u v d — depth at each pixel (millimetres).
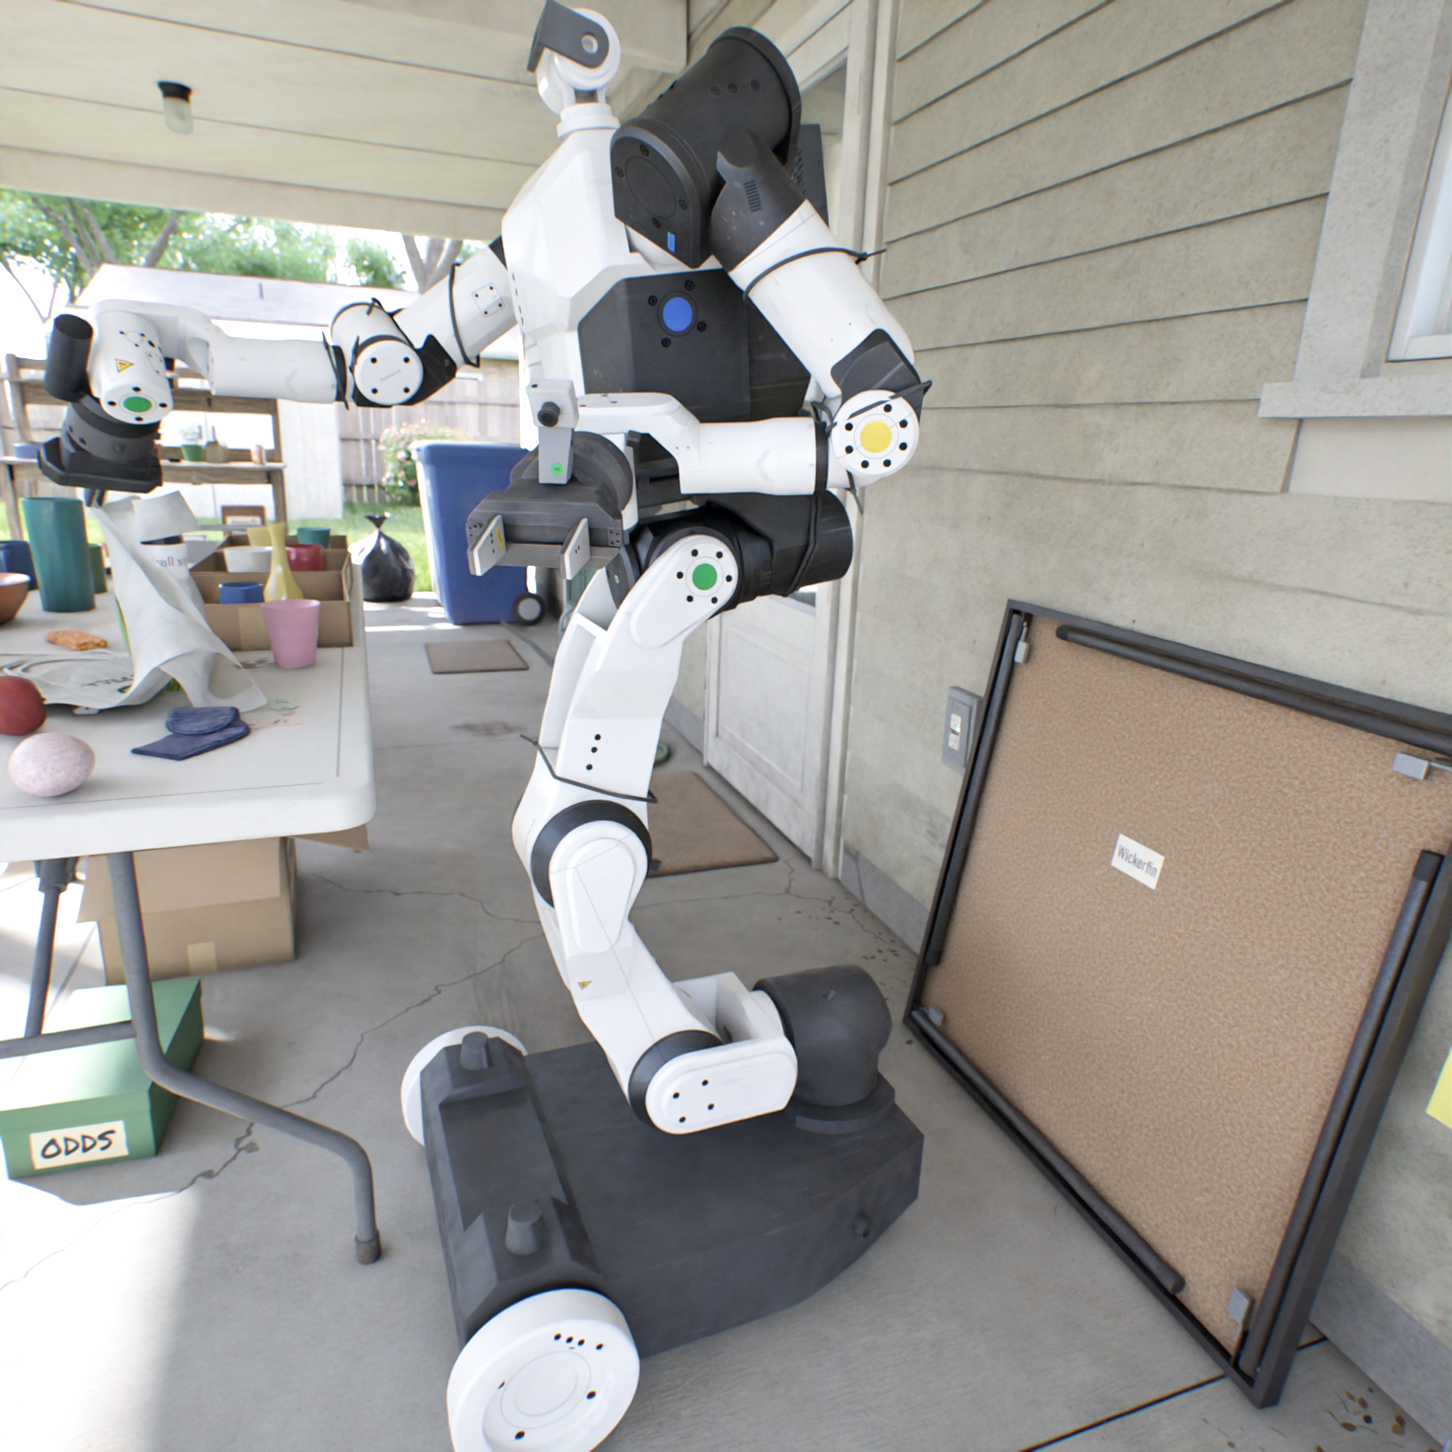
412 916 2270
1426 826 1069
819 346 861
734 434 916
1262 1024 1228
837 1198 1240
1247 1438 1140
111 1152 1481
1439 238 1074
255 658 1493
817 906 2399
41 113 4639
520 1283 1058
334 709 1240
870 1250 1377
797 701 2659
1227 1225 1249
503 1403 1034
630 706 1109
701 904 2386
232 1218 1391
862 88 2098
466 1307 1054
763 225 810
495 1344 1007
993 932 1725
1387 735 1097
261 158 5191
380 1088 1675
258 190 5659
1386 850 1106
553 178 891
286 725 1167
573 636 1164
